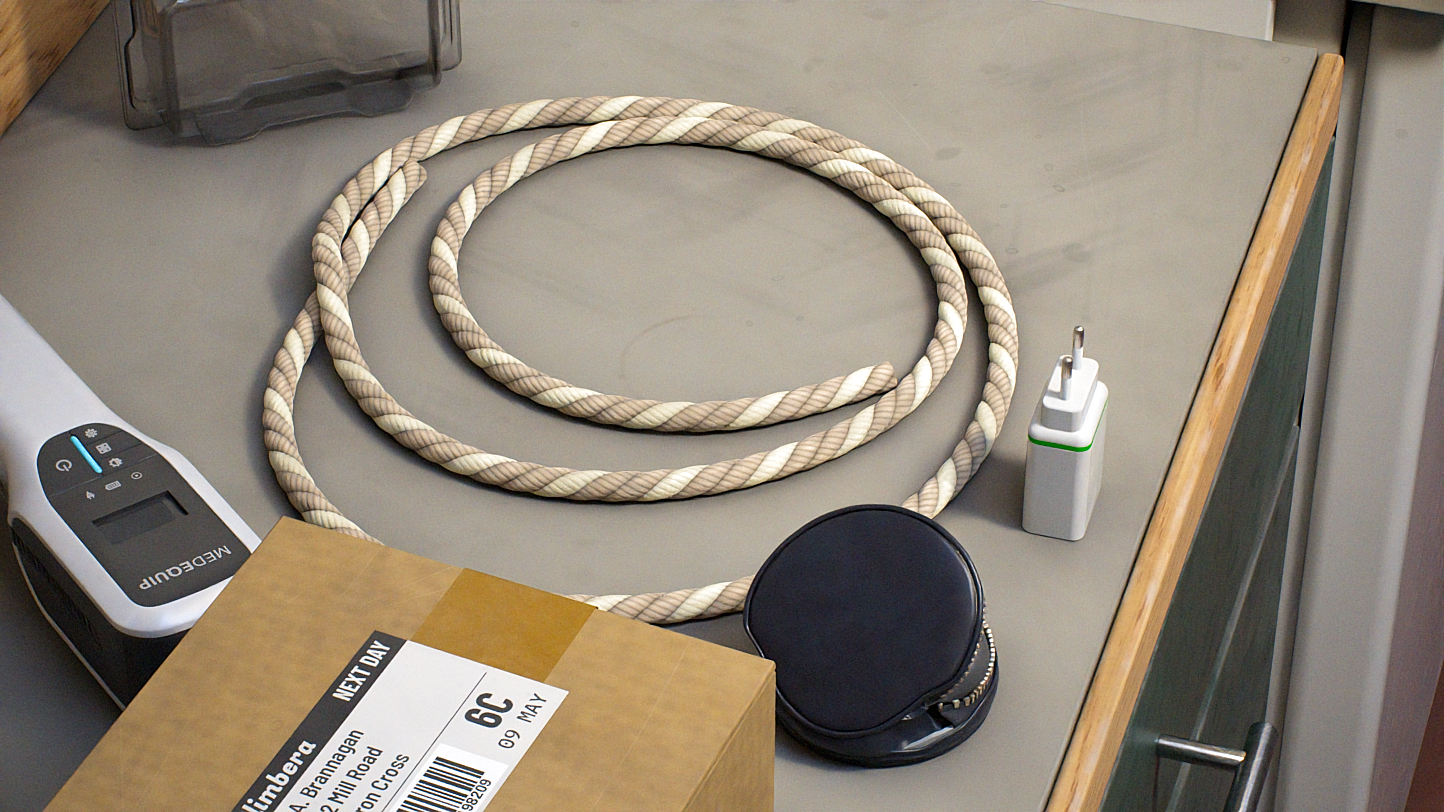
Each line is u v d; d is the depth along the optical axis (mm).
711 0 1769
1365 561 2068
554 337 1576
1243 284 1603
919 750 1379
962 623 1368
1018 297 1596
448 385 1552
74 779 1222
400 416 1519
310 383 1553
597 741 1235
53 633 1439
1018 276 1607
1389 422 2008
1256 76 1720
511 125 1681
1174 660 1553
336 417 1537
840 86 1715
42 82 1714
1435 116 1889
